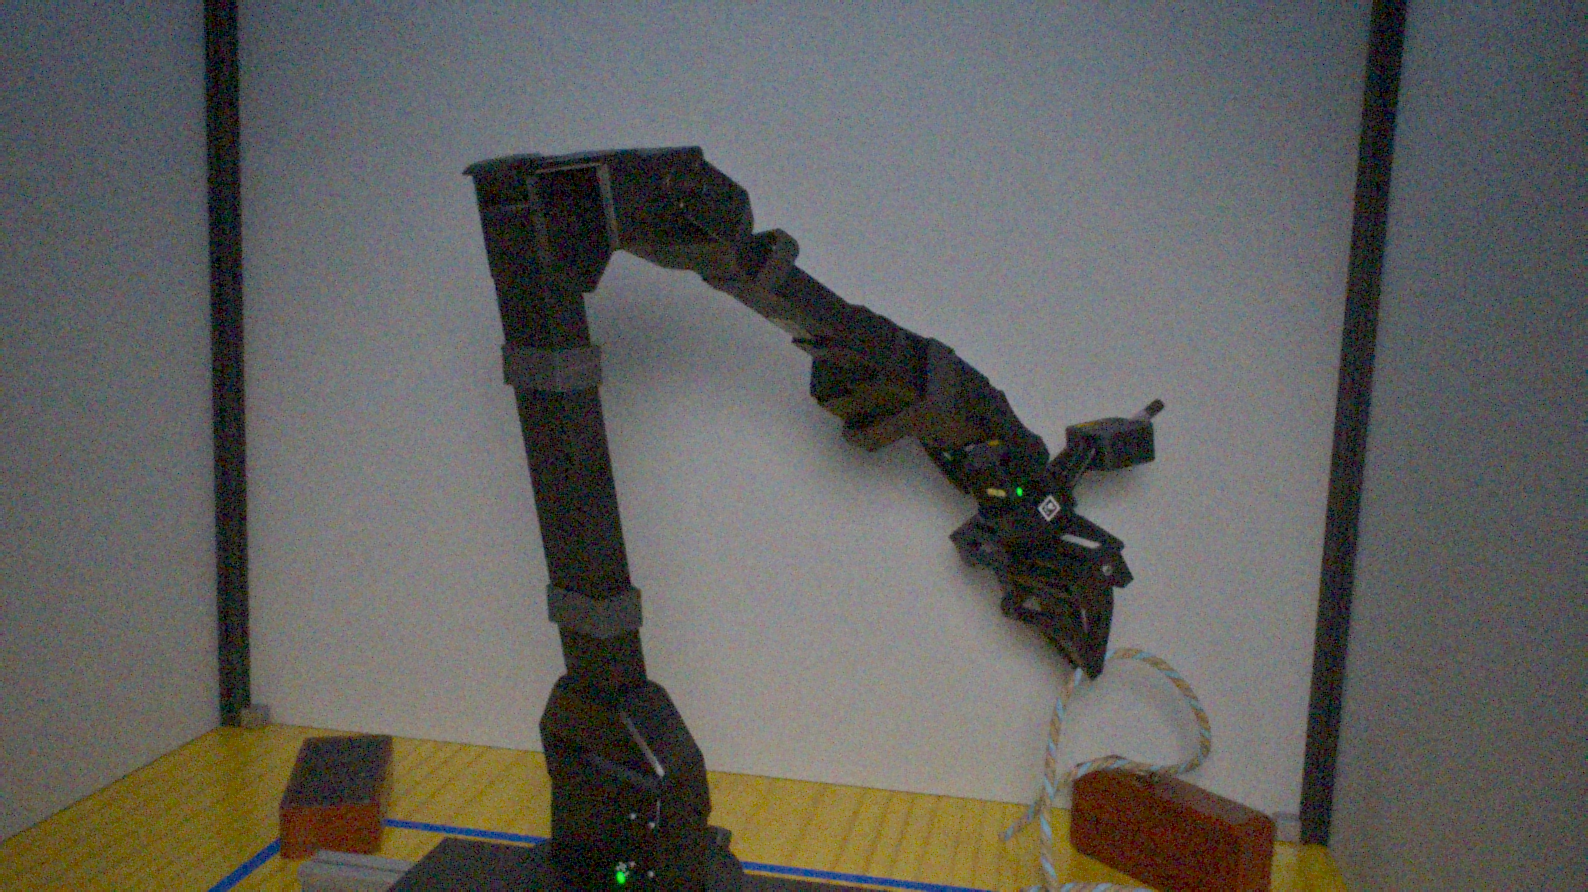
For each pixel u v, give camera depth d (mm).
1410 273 926
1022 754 1130
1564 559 617
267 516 1237
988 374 1096
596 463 647
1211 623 1087
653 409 1154
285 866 976
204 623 1220
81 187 1035
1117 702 1109
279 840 1017
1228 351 1058
